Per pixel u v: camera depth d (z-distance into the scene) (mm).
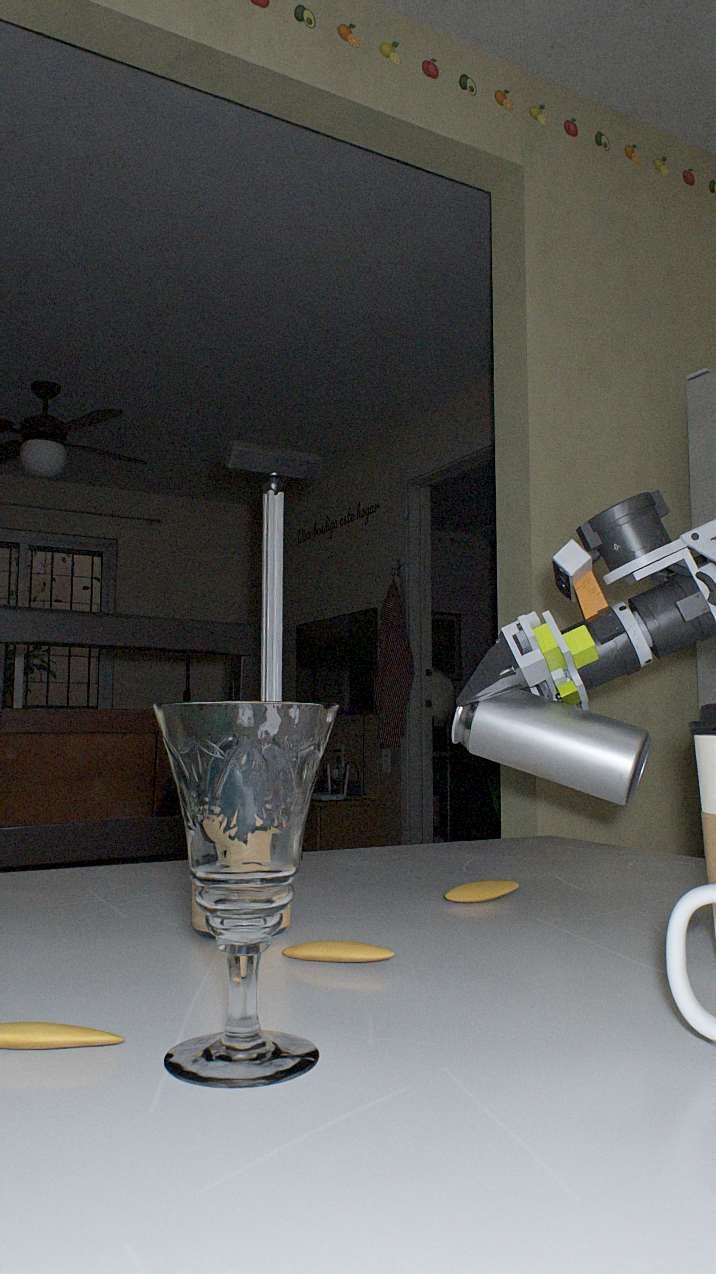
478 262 3001
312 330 3512
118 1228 283
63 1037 427
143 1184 310
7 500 5490
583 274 2155
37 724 2690
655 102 2235
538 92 2138
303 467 1147
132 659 5770
